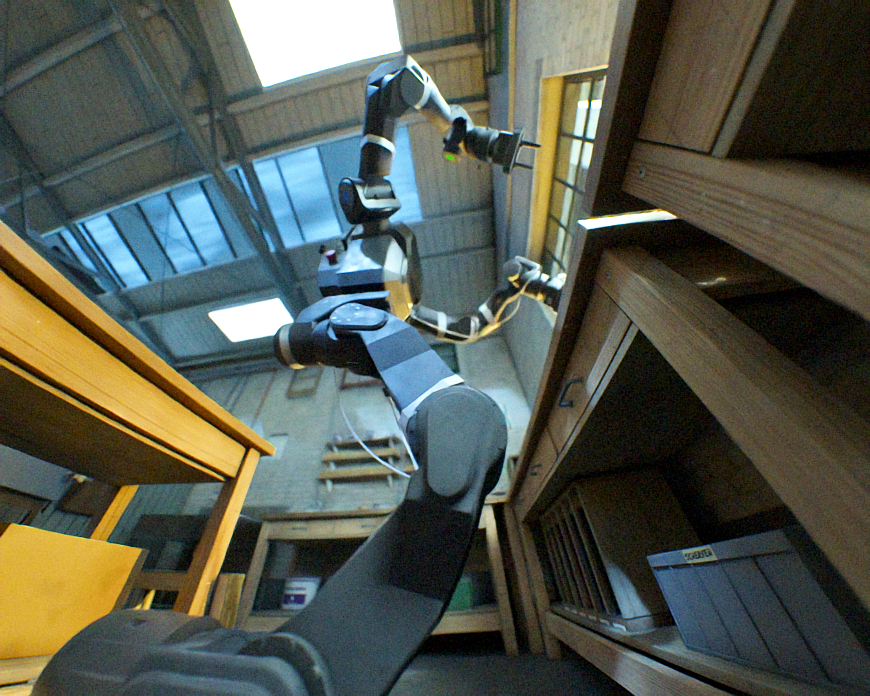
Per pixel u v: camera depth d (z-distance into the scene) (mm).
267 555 2385
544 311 2257
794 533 278
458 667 1200
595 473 951
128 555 674
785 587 279
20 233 2669
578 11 1052
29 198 3073
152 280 3908
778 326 409
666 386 528
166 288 3939
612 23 891
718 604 379
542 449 988
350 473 2739
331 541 2030
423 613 233
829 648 230
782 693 247
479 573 2085
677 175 276
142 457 765
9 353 427
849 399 453
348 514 1948
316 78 2566
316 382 3801
